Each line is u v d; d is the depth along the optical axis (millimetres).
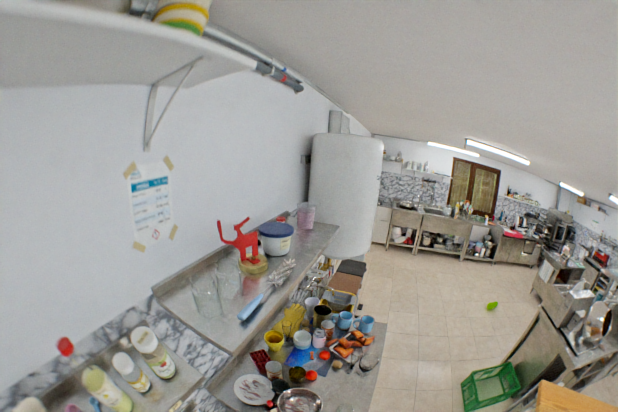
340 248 1283
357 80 1072
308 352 976
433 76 744
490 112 911
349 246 1283
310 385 760
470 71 540
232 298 524
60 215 158
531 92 398
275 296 563
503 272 3249
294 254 812
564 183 1993
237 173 776
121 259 339
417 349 1846
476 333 1867
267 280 632
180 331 530
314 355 958
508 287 2693
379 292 2978
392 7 322
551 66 179
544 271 1980
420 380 1408
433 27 357
